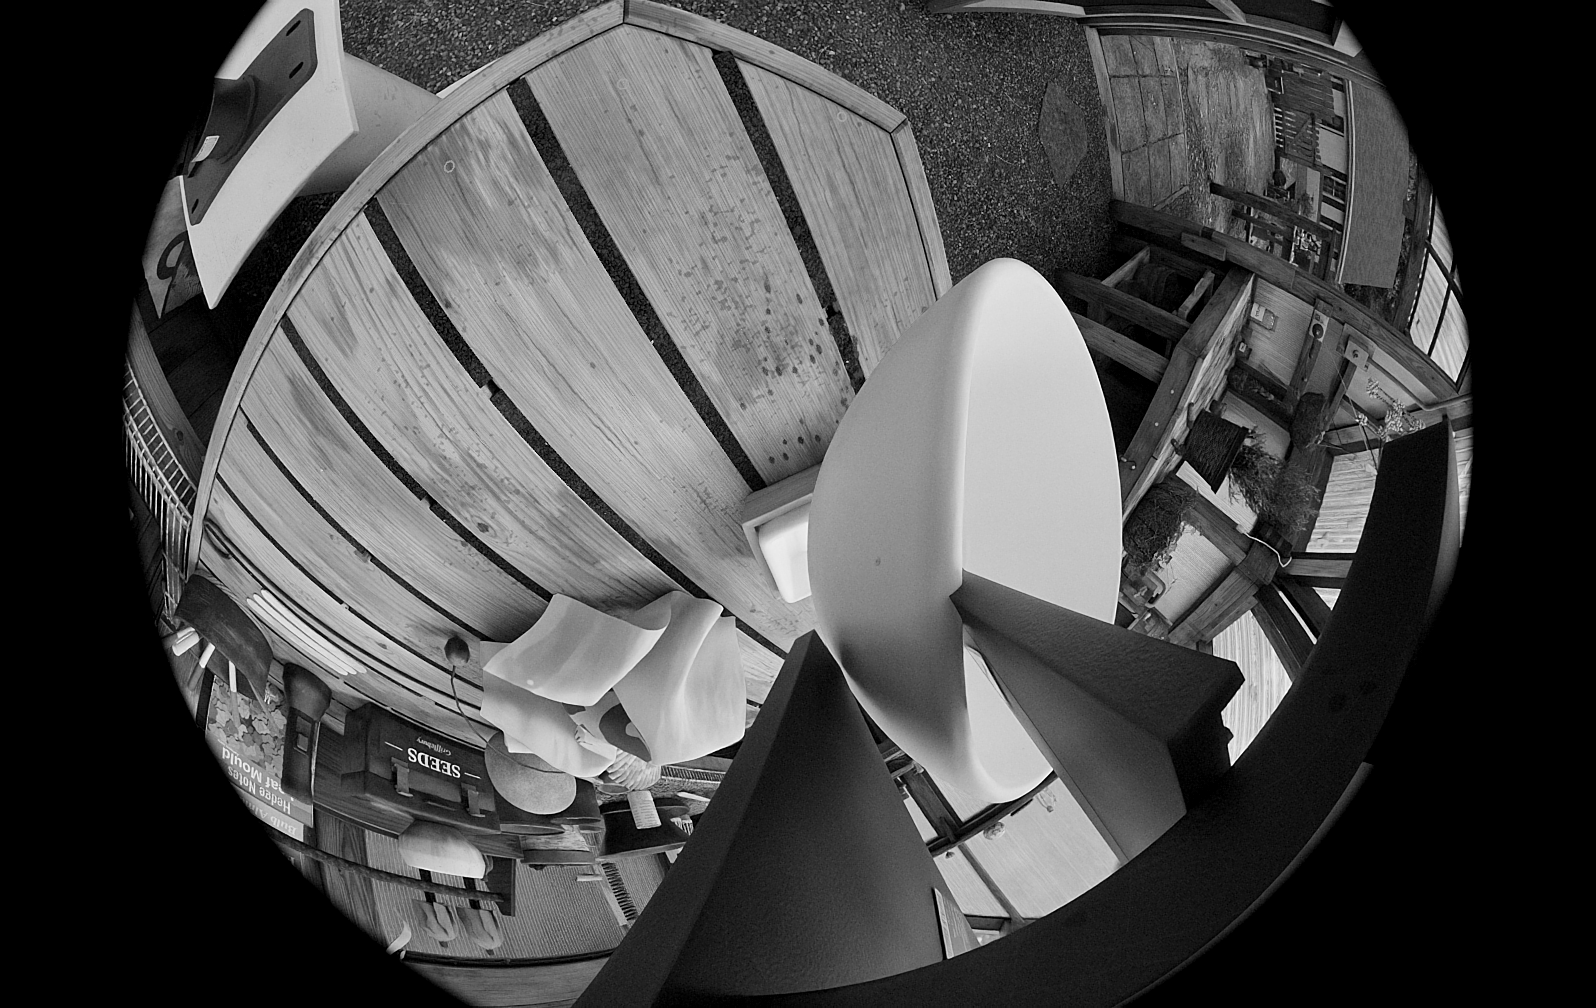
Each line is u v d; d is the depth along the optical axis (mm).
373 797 130
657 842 557
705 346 233
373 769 160
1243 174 2251
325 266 107
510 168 142
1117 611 1611
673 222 192
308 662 168
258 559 118
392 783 170
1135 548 1037
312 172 104
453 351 170
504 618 261
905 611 52
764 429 277
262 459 111
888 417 66
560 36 116
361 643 201
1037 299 104
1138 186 1487
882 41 810
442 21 368
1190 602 1221
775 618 396
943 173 1095
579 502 245
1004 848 1170
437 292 152
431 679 256
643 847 530
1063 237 1426
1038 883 902
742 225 207
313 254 99
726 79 162
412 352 157
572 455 229
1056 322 114
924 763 56
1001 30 873
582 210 170
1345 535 489
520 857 344
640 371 223
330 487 152
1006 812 1215
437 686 263
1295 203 2634
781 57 164
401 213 123
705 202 193
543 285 178
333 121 96
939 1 713
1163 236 1375
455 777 265
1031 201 1272
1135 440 1033
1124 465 1057
